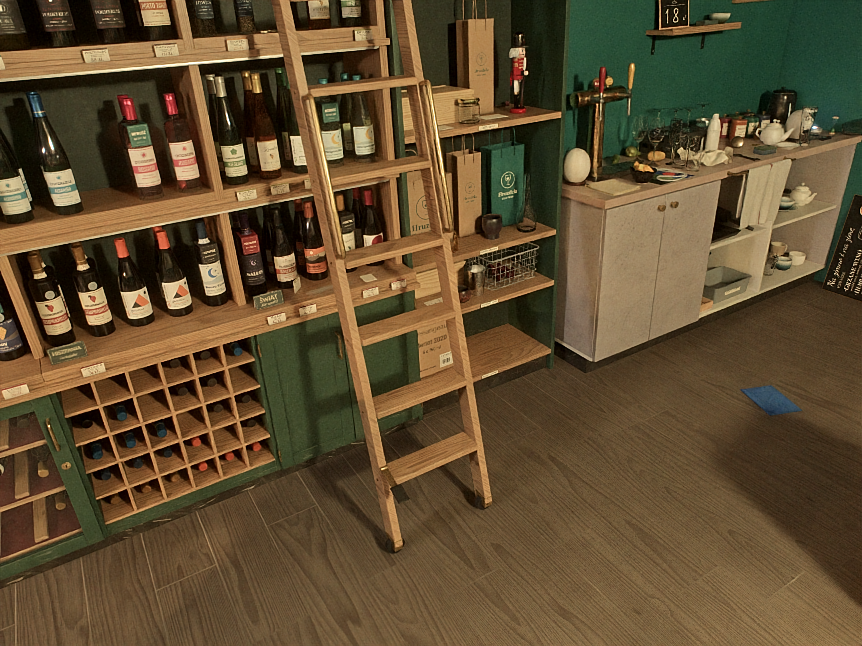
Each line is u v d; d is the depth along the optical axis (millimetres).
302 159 2182
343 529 2283
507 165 2791
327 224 1839
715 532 2188
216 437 2394
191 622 1967
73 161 2080
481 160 2805
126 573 2153
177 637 1923
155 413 2159
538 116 2564
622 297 2953
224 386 2292
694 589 1986
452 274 2073
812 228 3880
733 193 3554
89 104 2045
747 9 3475
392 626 1920
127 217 1935
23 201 1815
